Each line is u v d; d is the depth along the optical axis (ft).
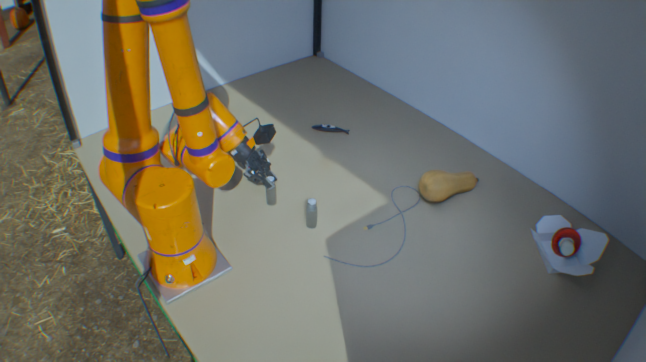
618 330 3.692
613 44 3.783
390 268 4.303
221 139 4.391
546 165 5.078
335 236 4.599
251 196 5.015
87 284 6.819
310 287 4.124
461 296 4.058
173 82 3.354
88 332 6.161
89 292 6.705
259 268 4.273
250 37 6.742
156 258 3.893
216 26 6.265
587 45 4.029
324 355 3.610
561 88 4.505
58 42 4.900
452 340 3.713
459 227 4.719
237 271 4.239
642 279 4.140
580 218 4.843
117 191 3.854
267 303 3.981
